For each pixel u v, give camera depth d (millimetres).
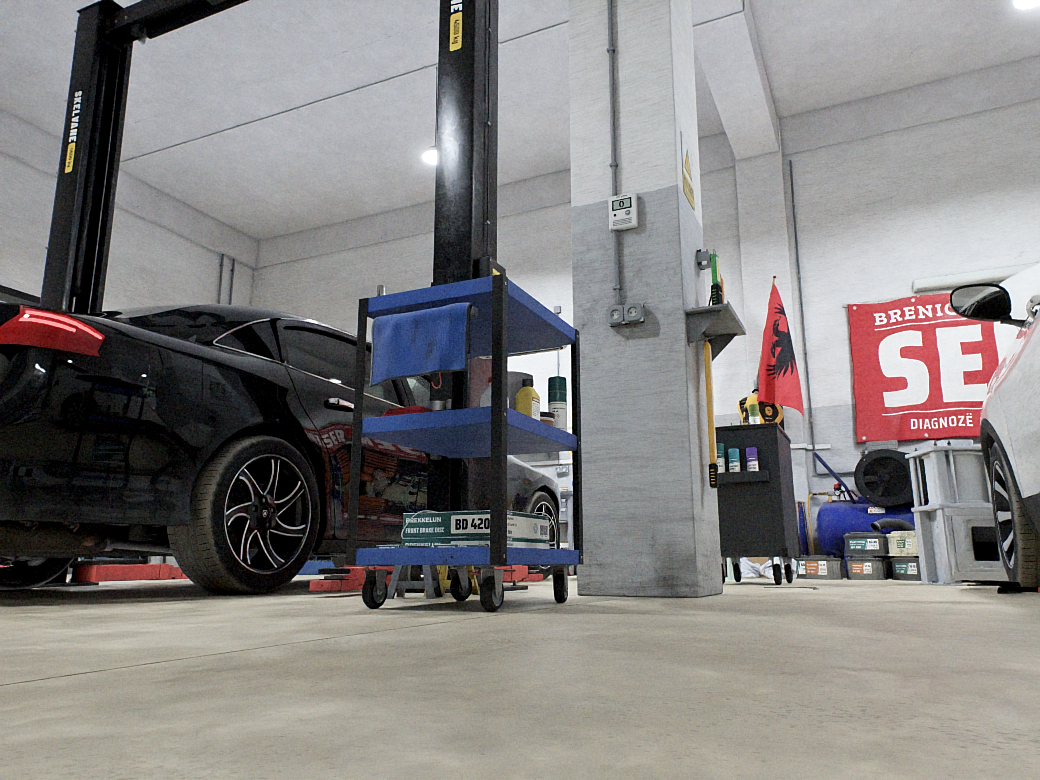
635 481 2911
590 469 2999
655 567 2814
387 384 4463
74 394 2615
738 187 8131
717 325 3142
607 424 3006
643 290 3055
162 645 1191
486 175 3883
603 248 3169
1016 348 3213
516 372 6692
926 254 7322
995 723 610
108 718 629
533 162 9028
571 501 7767
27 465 2522
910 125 7591
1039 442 2963
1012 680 838
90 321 2735
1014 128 7222
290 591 3490
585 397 3070
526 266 9209
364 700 697
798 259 7797
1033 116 7176
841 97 7817
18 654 1098
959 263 7185
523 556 2033
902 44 7044
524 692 736
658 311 3009
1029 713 653
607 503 2942
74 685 805
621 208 3133
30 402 2532
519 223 9376
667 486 2855
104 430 2684
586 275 3178
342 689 758
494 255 3880
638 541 2861
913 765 479
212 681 819
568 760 484
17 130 8177
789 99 7840
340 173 9288
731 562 5433
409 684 787
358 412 2191
